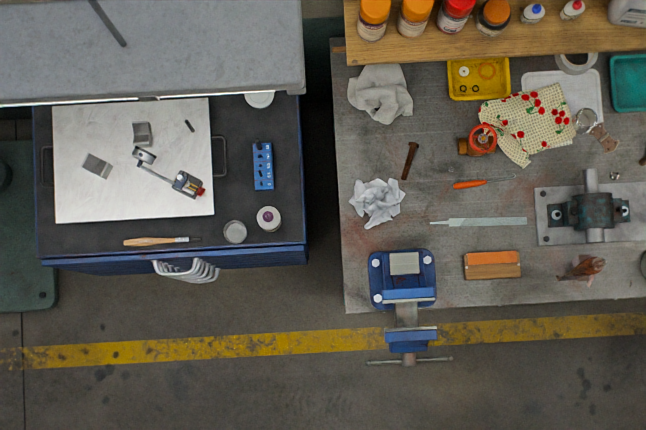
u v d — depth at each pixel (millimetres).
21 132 3628
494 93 2729
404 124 2723
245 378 3554
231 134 2740
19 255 3534
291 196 2726
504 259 2660
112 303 3576
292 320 3573
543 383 3556
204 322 3571
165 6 1241
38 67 1234
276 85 1240
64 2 1242
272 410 3545
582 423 3545
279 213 2721
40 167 2678
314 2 2466
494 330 3572
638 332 3573
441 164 2714
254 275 3586
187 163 2672
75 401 3545
